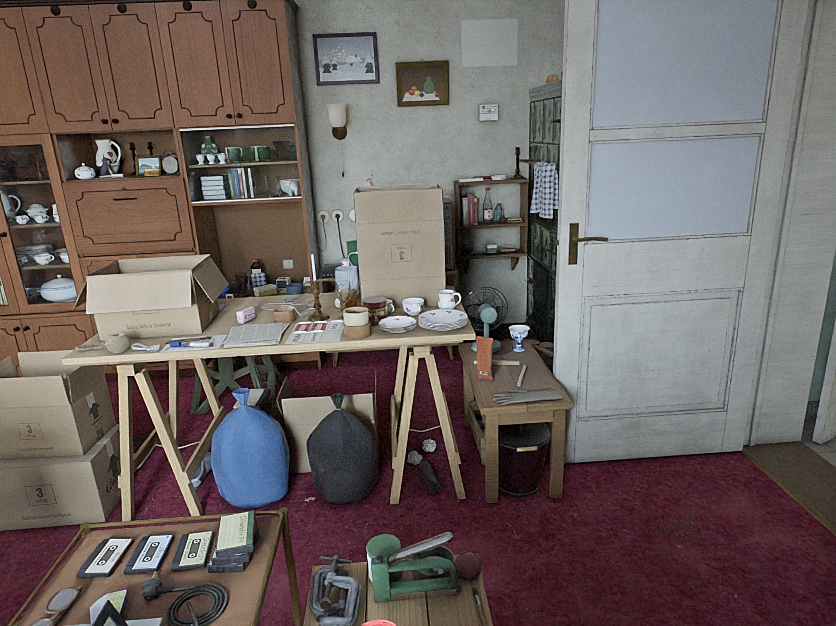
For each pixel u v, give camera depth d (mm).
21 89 3184
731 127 2205
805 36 2172
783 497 2333
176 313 2216
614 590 1907
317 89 3693
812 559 2002
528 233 3953
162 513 2405
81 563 1132
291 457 2622
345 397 2543
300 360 3754
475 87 3748
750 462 2578
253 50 3197
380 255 2403
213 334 2242
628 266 2349
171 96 3242
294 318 2362
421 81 3711
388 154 3843
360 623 1148
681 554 2052
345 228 3975
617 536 2155
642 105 2176
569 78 2114
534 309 3832
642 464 2599
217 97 3258
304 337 2158
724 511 2265
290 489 2530
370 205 2338
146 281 2159
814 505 2272
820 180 2346
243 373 3232
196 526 1226
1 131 3242
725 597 1860
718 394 2563
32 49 3127
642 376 2512
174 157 3462
